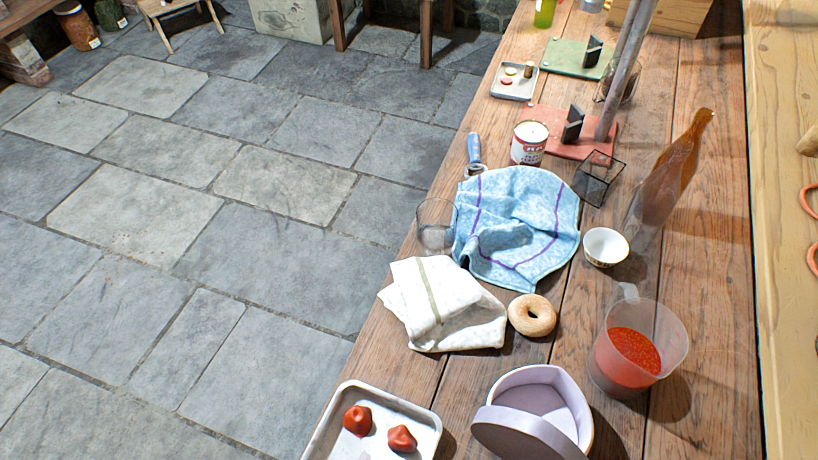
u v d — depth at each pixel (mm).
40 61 2823
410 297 930
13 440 1642
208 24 3254
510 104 1307
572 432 787
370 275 2008
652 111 1276
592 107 1292
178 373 1769
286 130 2573
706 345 877
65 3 2961
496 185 1091
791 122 728
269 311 1918
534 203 1058
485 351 881
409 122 2588
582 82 1359
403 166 2388
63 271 2056
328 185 2323
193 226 2190
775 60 824
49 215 2251
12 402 1720
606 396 826
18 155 2506
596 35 1503
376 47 3033
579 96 1322
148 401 1710
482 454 775
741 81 1343
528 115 1258
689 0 1400
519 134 1073
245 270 2038
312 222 2187
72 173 2417
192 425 1656
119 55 3054
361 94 2746
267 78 2862
